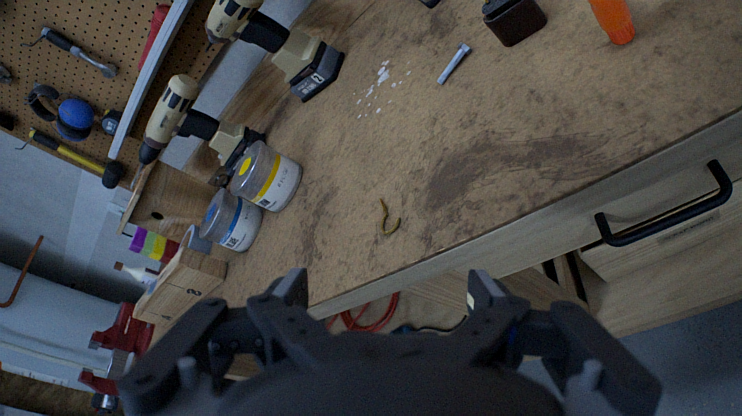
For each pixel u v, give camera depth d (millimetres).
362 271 340
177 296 662
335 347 87
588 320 112
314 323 104
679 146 183
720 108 163
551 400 76
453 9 427
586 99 235
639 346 826
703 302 610
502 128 285
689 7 196
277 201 529
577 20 269
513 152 267
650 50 209
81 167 1068
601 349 94
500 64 319
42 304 1436
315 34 721
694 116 174
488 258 389
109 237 1505
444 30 420
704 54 179
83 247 1597
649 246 650
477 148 297
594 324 109
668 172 202
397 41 505
